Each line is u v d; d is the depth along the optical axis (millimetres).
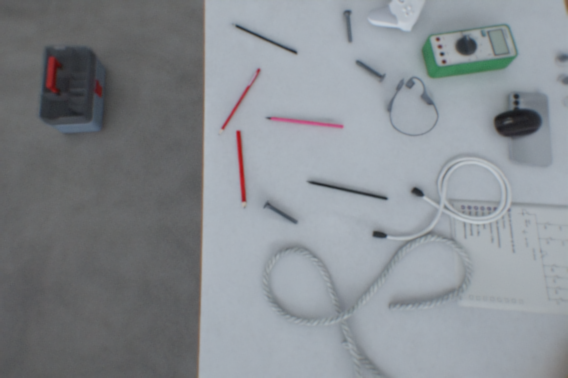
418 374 708
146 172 1711
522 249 773
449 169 816
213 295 745
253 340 722
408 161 827
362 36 917
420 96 872
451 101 868
